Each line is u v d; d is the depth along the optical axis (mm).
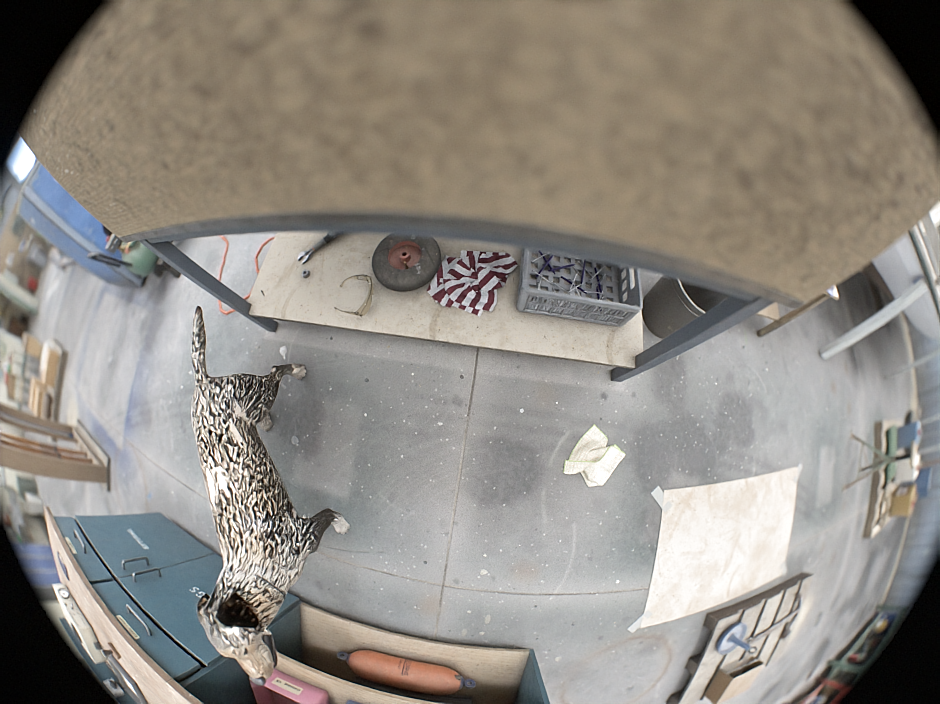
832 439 1085
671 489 1086
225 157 275
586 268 1123
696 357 1265
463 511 1085
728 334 1301
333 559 1004
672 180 260
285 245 1180
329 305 1089
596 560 1012
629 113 203
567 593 971
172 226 419
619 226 354
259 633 384
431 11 139
